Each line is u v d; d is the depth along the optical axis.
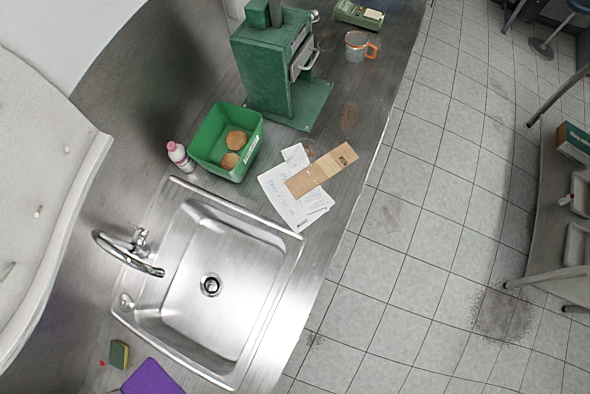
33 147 0.450
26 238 0.491
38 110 0.433
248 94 1.015
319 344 1.691
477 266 1.784
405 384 1.588
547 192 1.653
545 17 2.445
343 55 1.166
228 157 1.028
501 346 1.605
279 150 1.048
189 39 0.846
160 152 0.969
